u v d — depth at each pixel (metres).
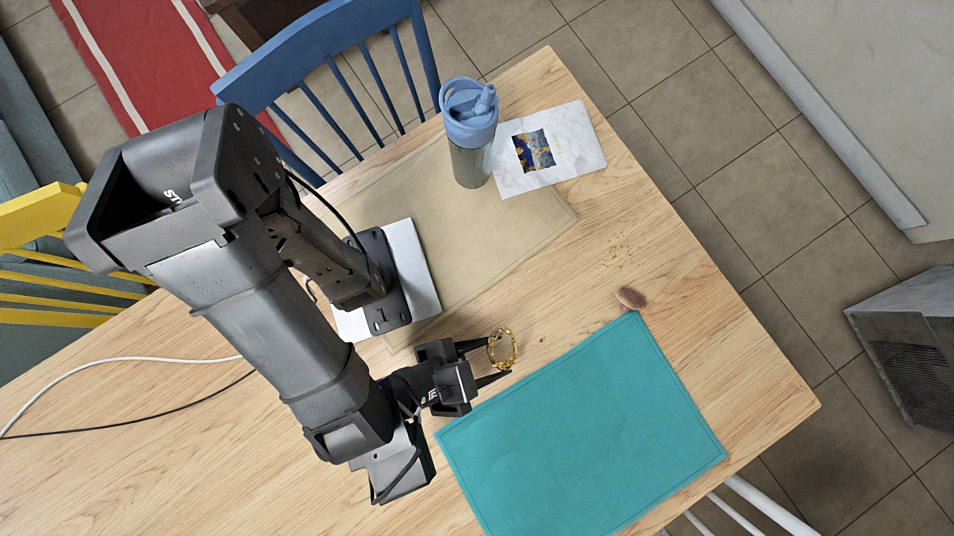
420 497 0.584
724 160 1.437
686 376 0.607
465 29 1.504
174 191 0.229
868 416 1.321
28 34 1.499
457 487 0.586
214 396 0.602
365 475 0.588
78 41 1.484
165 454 0.591
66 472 0.588
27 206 0.512
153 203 0.242
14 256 0.958
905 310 1.154
